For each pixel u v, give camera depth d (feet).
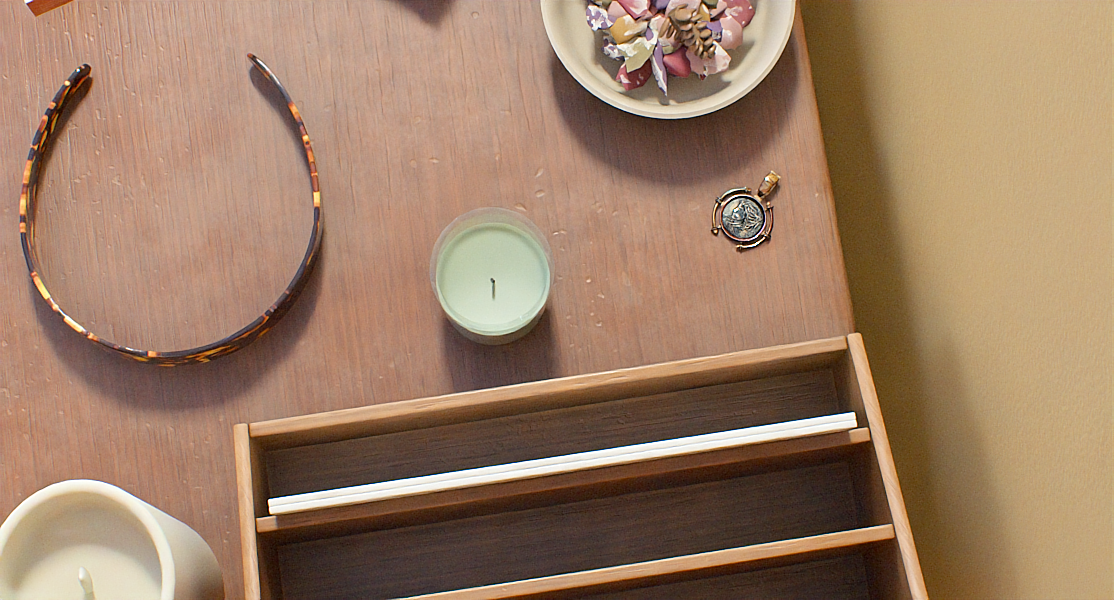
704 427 3.479
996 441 3.125
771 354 3.306
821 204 3.567
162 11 3.606
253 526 3.177
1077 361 2.632
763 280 3.545
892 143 3.570
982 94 2.916
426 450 3.468
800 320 3.535
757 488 3.465
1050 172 2.633
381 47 3.600
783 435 3.133
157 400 3.502
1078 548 2.747
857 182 3.937
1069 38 2.468
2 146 3.566
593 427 3.477
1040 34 2.587
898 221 3.614
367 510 3.193
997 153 2.882
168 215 3.551
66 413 3.497
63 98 3.543
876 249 3.847
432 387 3.511
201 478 3.483
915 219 3.475
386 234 3.550
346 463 3.463
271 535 3.256
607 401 3.478
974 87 2.955
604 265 3.546
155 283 3.533
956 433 3.392
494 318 3.415
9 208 3.550
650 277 3.544
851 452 3.344
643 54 3.493
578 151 3.576
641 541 3.449
